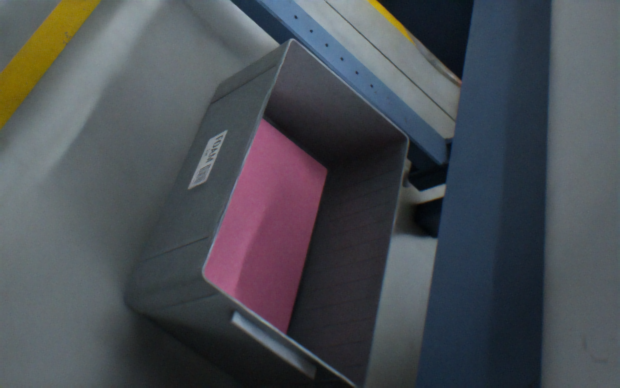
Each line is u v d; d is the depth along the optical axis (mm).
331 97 1157
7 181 928
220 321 871
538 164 177
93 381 877
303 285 1116
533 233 163
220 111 1123
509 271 161
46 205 945
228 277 1021
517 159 184
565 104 128
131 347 925
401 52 1615
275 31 1239
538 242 160
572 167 116
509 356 146
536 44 213
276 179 1163
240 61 1289
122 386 895
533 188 173
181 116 1150
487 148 197
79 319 901
